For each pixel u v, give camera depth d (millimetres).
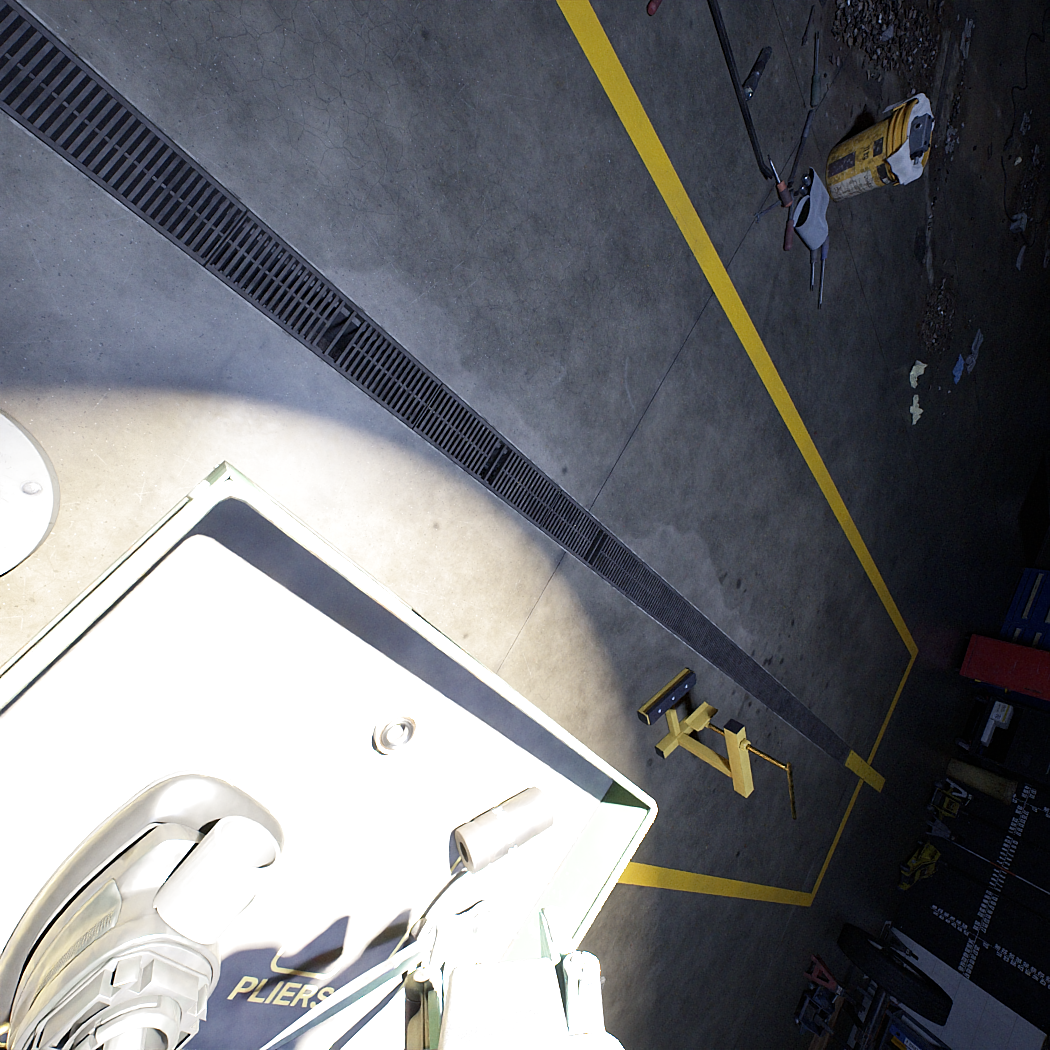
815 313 2033
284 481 1000
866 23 1812
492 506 1302
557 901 435
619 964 2139
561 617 1528
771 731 2573
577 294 1327
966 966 4797
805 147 1779
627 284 1421
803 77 1696
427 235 1069
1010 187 3046
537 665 1508
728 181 1581
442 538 1234
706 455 1794
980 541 4290
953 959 4876
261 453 966
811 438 2217
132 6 750
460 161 1079
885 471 2778
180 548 236
